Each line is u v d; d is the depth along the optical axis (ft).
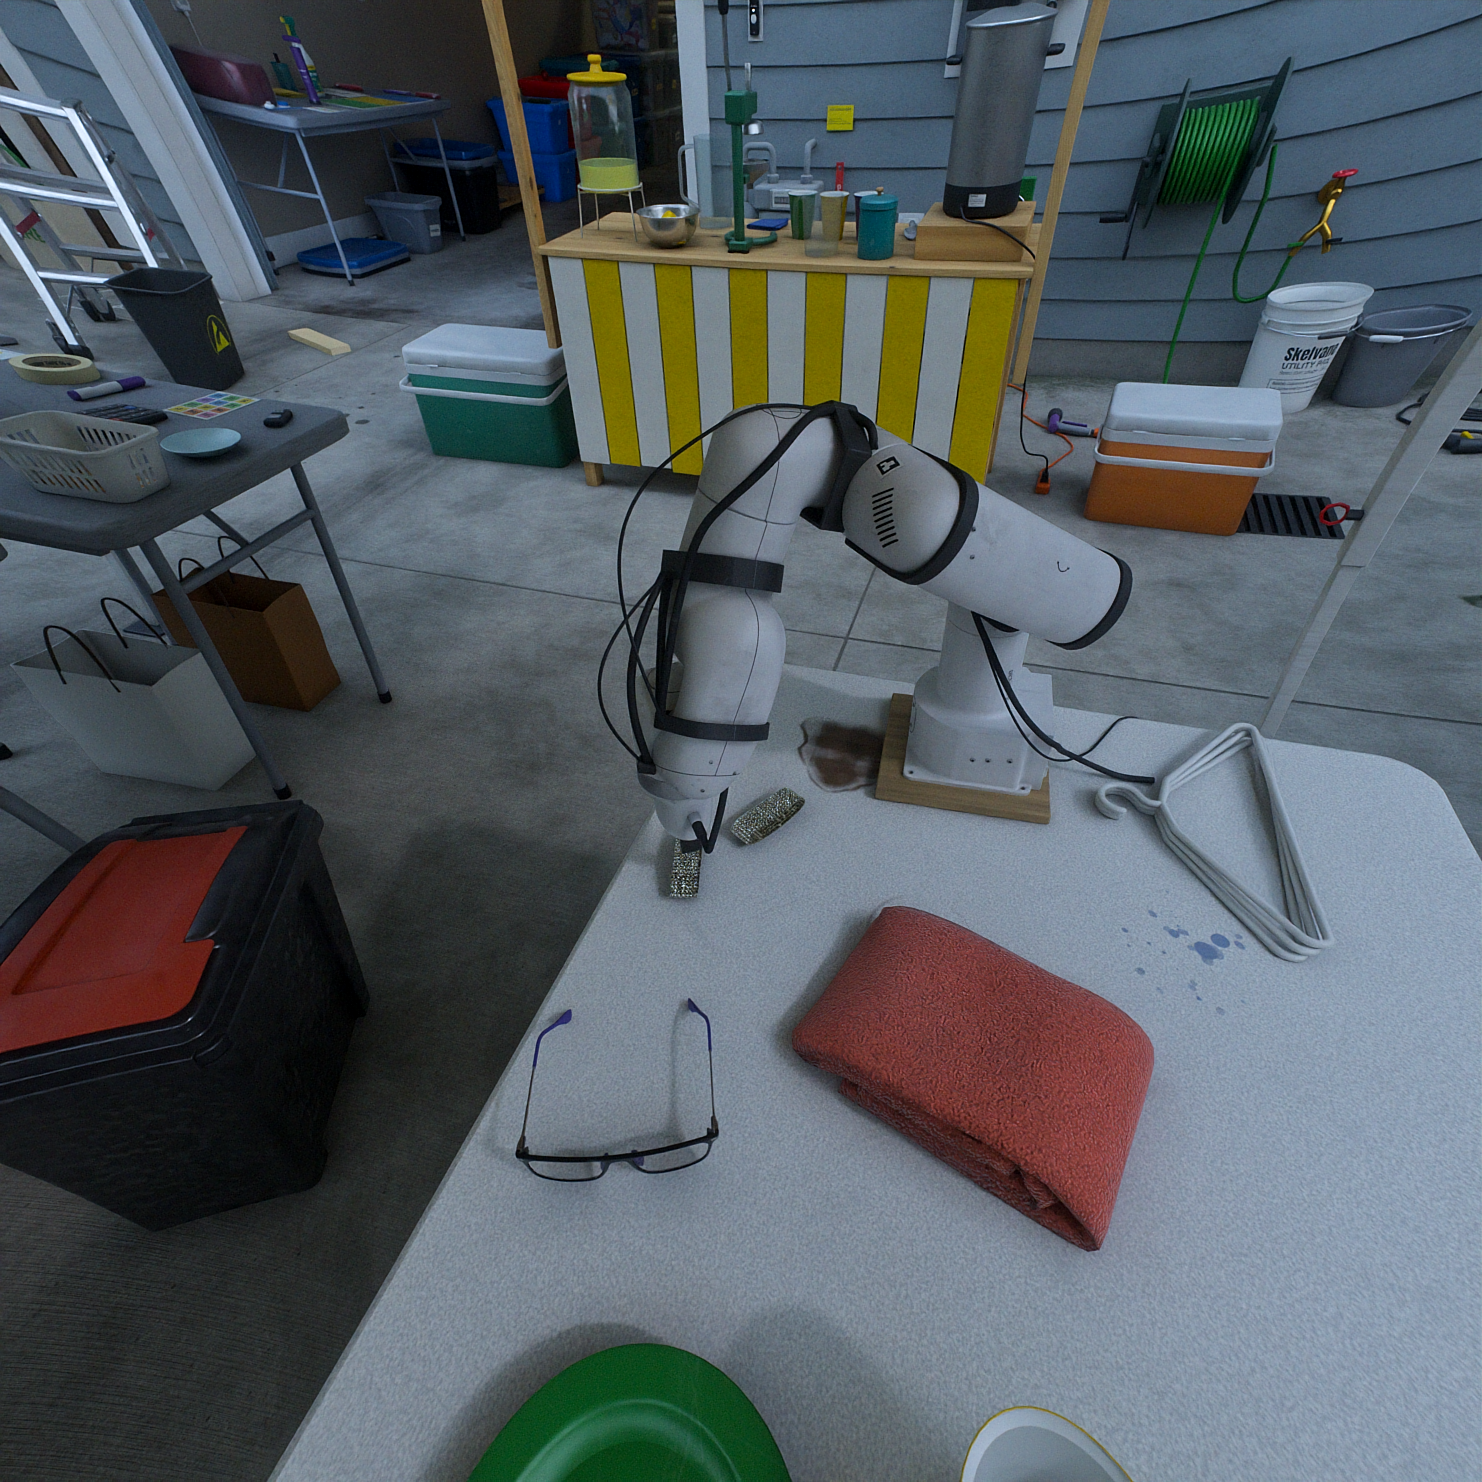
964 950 2.346
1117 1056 2.124
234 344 13.791
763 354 9.215
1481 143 11.245
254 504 10.541
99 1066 3.451
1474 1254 2.024
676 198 25.592
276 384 13.744
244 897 3.846
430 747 7.051
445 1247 1.989
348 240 19.990
